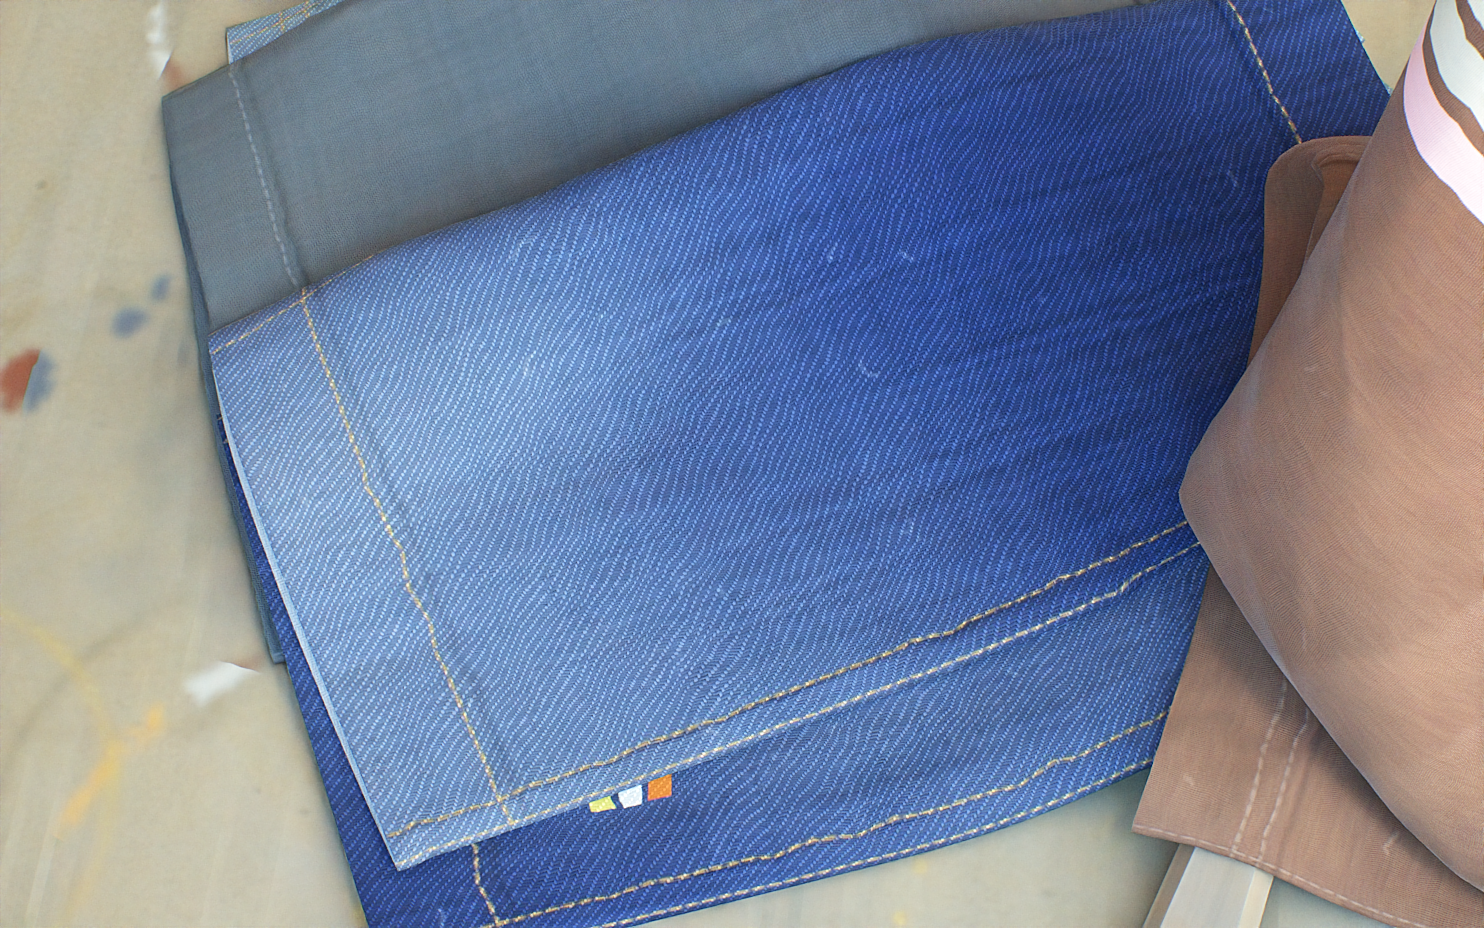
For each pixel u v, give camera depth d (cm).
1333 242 46.4
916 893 51.9
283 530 55.1
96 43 63.1
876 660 53.6
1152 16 58.0
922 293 55.6
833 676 53.5
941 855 52.2
